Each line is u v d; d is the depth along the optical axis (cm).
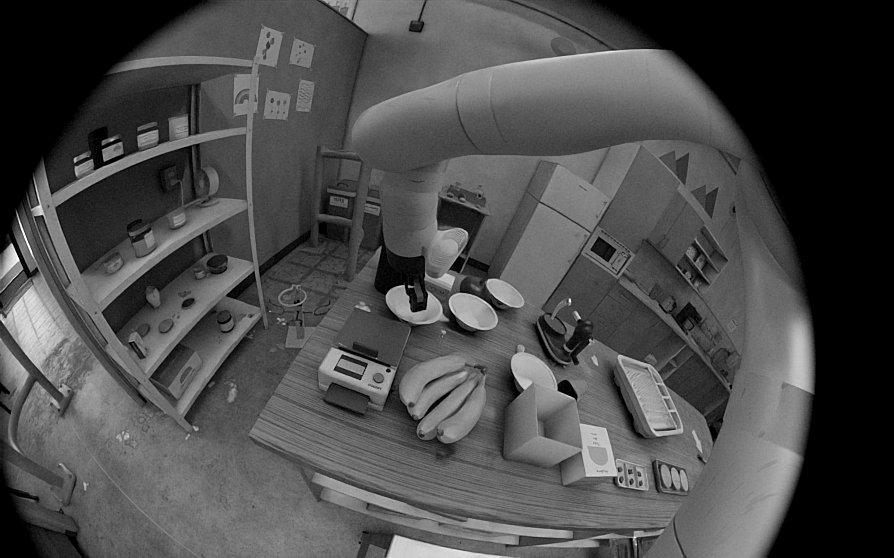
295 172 168.2
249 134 67.4
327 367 38.3
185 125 42.6
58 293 33.9
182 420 97.0
